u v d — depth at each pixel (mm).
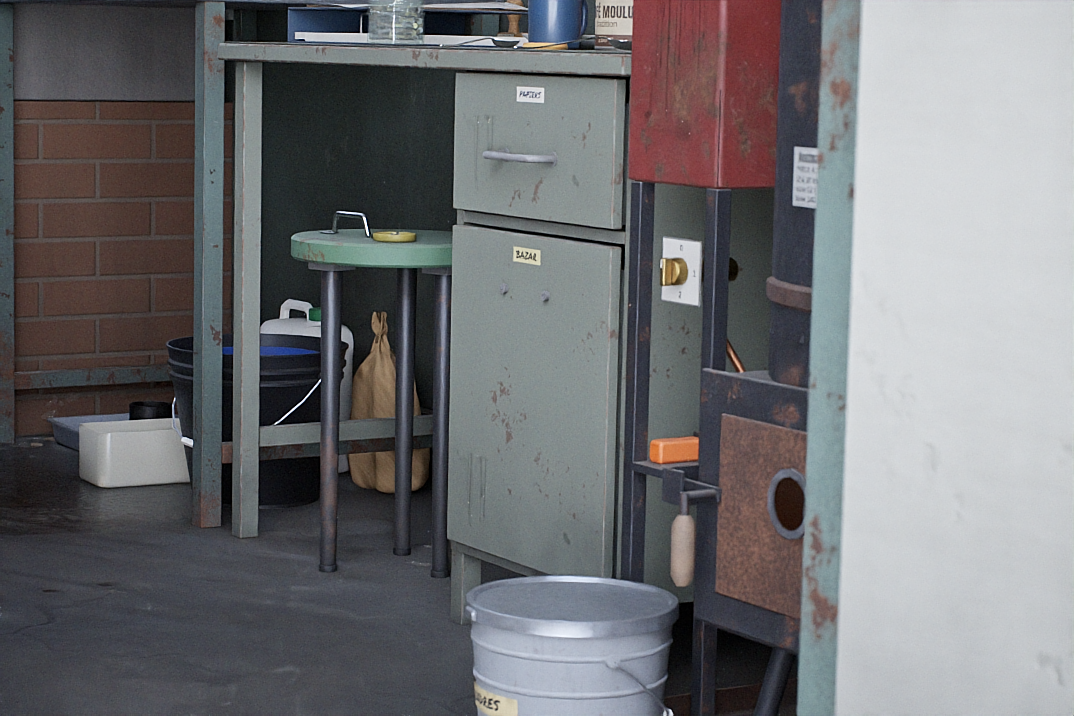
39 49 4729
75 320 4830
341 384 4443
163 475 4316
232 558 3721
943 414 1668
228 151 4961
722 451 2472
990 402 1629
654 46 2708
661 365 2978
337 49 3470
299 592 3503
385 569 3669
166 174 4896
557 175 3034
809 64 2363
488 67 3135
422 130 4385
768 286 2474
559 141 3027
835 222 1855
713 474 2493
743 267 3026
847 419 1753
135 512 4062
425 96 4371
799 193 2383
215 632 3257
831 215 1858
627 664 2531
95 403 4872
